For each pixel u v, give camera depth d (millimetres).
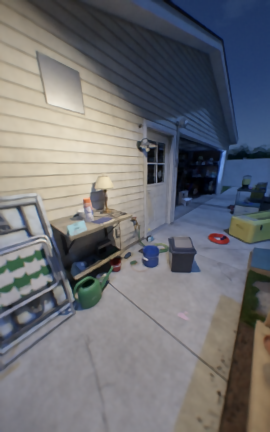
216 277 1807
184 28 1993
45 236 1271
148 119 2216
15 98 1069
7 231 1107
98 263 1689
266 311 1330
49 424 784
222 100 4438
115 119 1766
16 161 1145
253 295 1483
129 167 2110
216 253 2309
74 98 1364
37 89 1153
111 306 1450
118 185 2016
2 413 822
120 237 2277
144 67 1939
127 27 1637
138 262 2121
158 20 1746
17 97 1077
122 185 2073
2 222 1104
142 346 1120
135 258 2217
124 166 2034
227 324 1266
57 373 980
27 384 932
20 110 1106
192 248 1745
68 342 1154
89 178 1660
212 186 6969
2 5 943
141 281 1764
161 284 1713
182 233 3032
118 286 1695
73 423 786
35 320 1228
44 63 1150
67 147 1412
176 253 1735
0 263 1022
